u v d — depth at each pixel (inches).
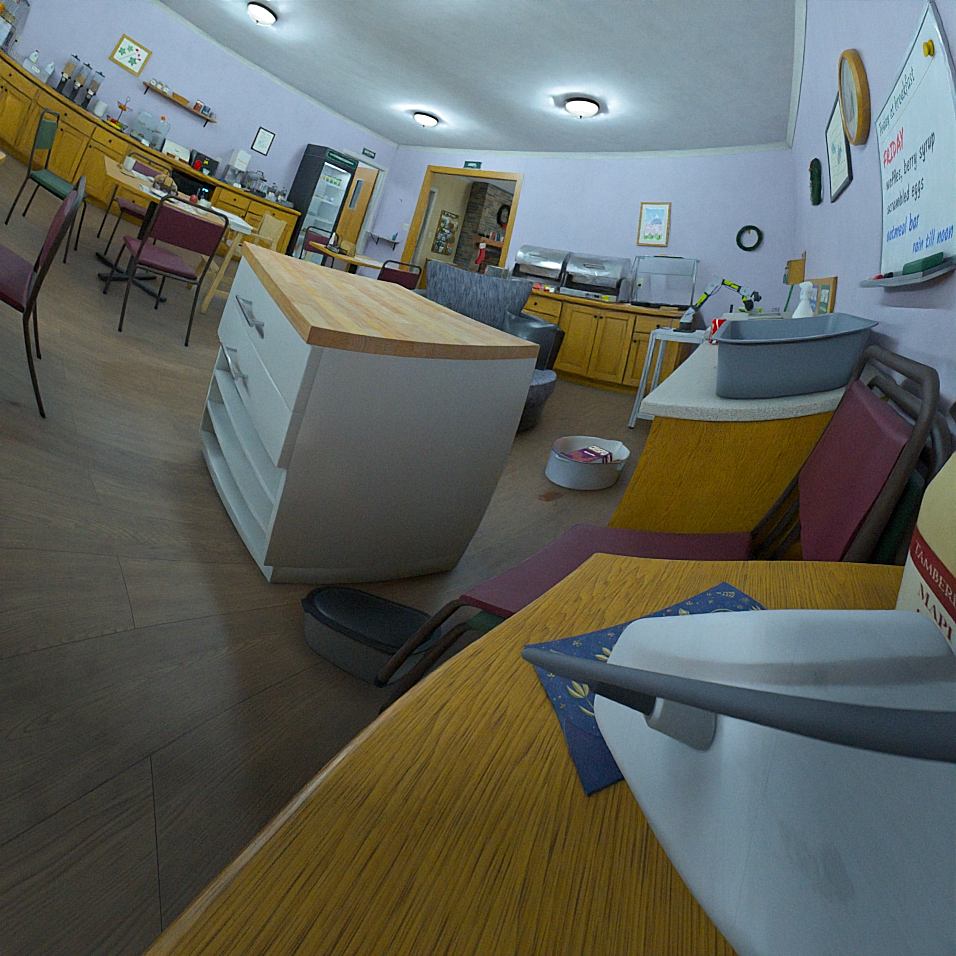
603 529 10.15
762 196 124.53
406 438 21.55
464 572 12.21
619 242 152.80
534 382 68.29
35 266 27.38
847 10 37.45
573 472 38.78
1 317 19.52
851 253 31.56
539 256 150.68
